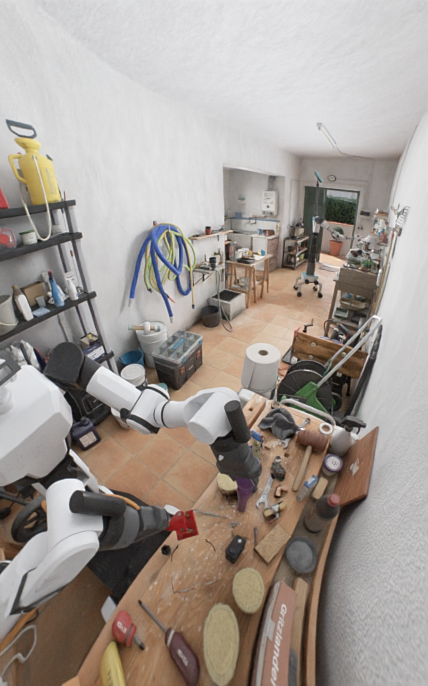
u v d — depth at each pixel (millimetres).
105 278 2134
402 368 759
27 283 1550
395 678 308
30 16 1186
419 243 924
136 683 445
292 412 1100
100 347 1862
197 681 441
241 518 710
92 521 305
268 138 3483
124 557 1058
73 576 281
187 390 2430
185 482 1615
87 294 1626
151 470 1694
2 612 270
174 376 2309
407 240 1272
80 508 281
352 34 1326
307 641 472
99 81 1452
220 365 2756
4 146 1183
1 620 272
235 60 1431
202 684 439
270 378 1535
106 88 1498
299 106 2089
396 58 1537
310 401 1492
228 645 424
